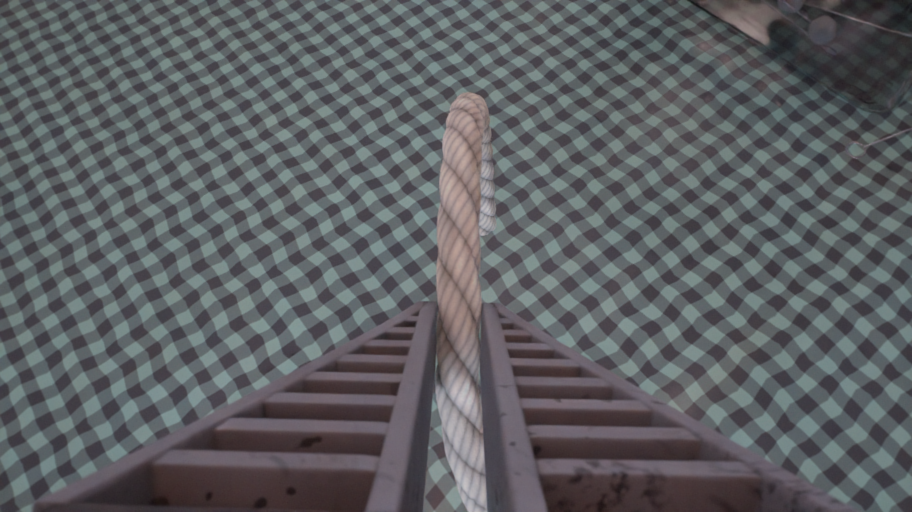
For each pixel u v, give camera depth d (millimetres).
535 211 429
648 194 431
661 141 450
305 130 468
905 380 367
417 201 436
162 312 408
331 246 423
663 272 405
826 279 396
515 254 415
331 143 462
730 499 74
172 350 395
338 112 474
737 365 374
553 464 75
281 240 427
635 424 93
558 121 461
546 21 505
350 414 93
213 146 465
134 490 71
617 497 74
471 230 154
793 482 71
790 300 391
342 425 85
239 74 495
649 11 502
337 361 112
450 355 152
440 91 478
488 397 117
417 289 407
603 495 74
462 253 152
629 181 436
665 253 411
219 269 420
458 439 154
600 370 109
